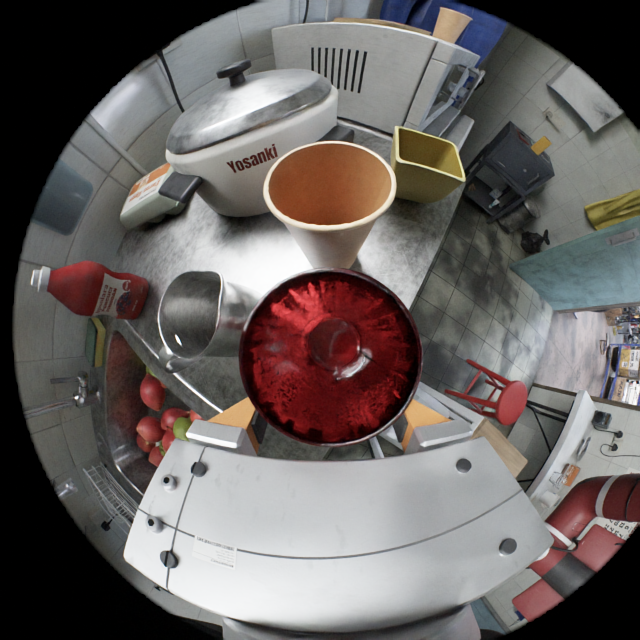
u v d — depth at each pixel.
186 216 0.212
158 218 0.189
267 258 0.228
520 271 1.208
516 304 1.269
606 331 1.626
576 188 0.552
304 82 0.082
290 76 0.075
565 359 1.368
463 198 1.244
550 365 1.324
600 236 0.416
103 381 0.171
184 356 0.116
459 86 0.206
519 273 1.237
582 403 0.492
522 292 1.283
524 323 1.277
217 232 0.220
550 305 1.312
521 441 1.086
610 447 0.309
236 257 0.223
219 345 0.132
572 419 0.496
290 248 0.231
